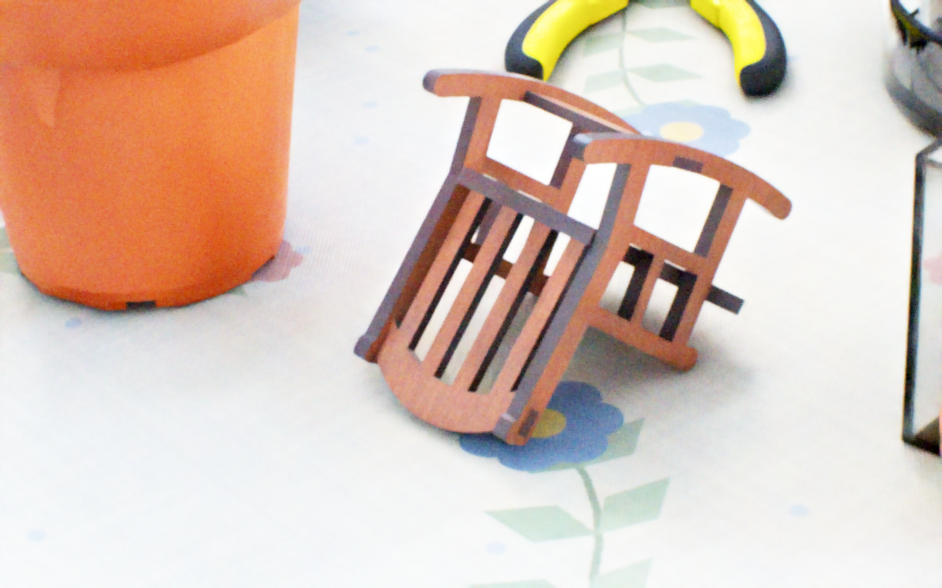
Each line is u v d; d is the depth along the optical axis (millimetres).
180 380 625
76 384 626
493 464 585
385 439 597
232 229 648
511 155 723
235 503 576
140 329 647
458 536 561
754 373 614
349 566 553
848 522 557
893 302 639
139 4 593
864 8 803
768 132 729
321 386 619
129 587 550
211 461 592
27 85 614
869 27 790
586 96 756
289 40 639
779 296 645
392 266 670
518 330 635
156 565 556
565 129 737
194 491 581
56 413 614
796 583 539
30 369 633
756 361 618
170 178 628
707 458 583
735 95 752
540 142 730
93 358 636
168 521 571
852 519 558
